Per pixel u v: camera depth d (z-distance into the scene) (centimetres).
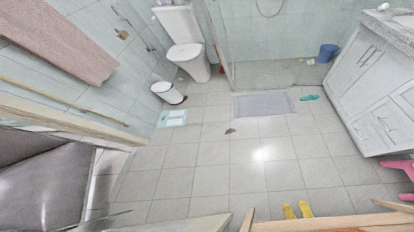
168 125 134.3
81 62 76.3
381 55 78.5
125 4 120.9
